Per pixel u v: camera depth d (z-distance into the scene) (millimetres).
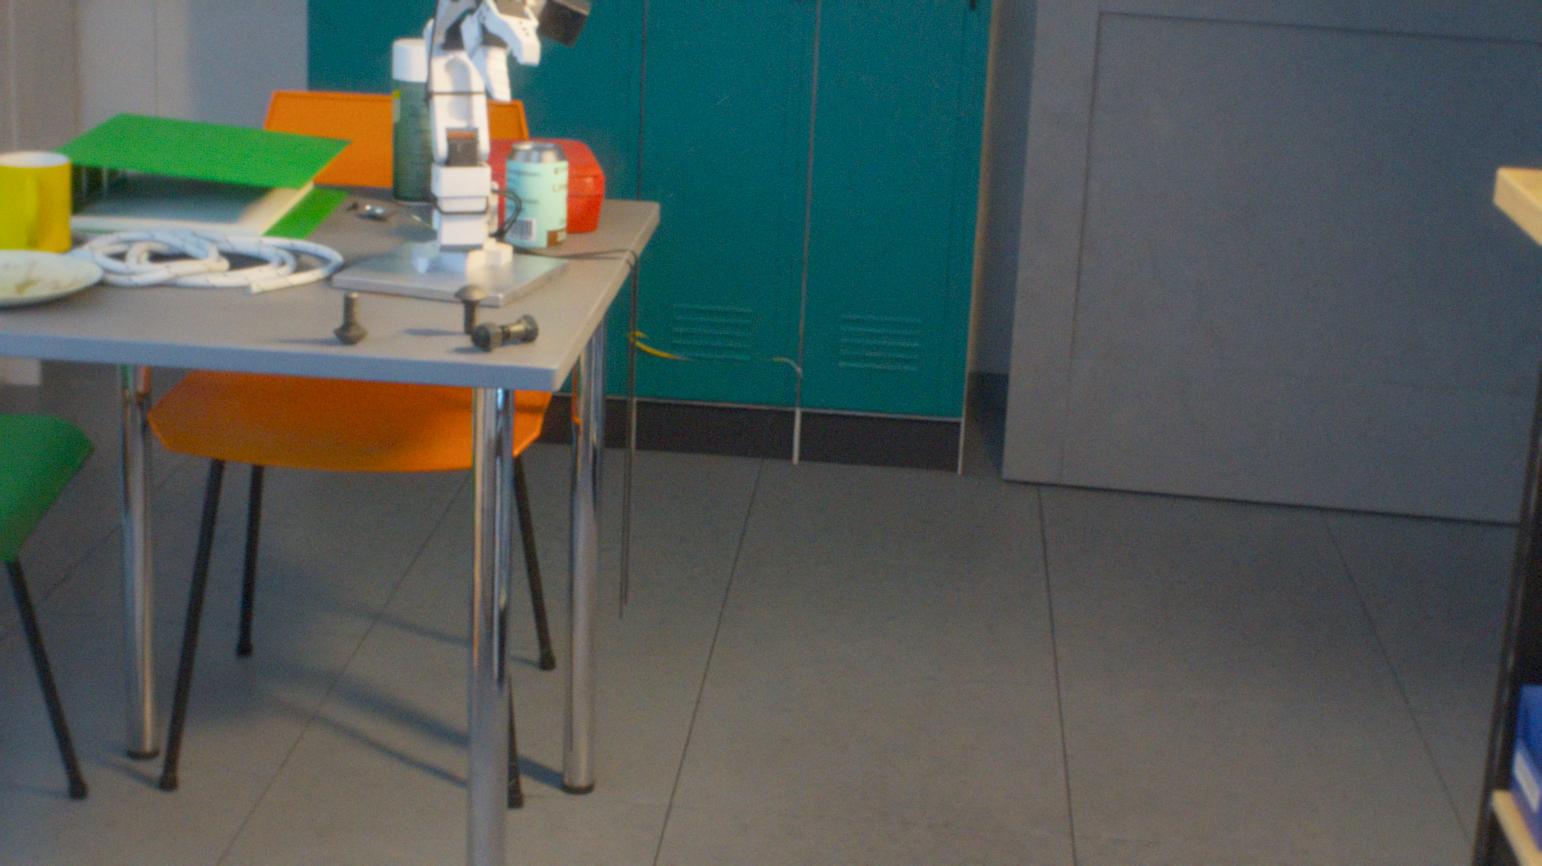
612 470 4487
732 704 3461
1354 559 4201
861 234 4440
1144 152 4344
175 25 4938
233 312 2398
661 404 4590
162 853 2932
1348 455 4421
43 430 2920
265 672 3489
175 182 2947
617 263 2687
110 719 3303
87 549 3944
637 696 3472
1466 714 3551
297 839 2987
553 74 4402
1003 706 3501
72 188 2822
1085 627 3823
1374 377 4391
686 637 3702
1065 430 4482
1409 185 4294
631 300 2741
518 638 3664
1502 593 4067
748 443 4598
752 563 4036
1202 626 3852
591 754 3143
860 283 4464
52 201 2576
